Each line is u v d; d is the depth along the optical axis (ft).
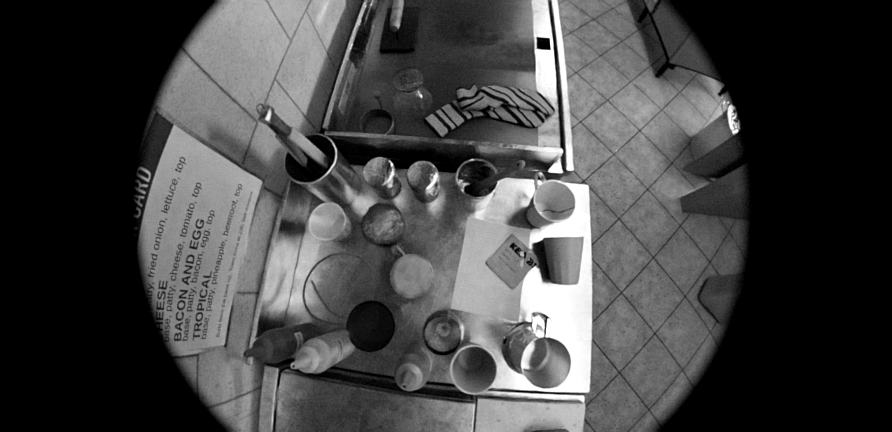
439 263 1.981
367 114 2.313
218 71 1.171
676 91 5.856
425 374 1.372
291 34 1.693
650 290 4.613
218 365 1.291
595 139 5.511
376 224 1.864
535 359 1.706
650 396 4.077
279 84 1.672
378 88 2.446
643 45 6.290
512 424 1.659
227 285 1.364
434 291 1.927
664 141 5.466
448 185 2.153
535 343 1.734
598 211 5.070
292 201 1.893
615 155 5.397
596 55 6.177
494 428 1.657
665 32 5.239
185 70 0.972
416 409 1.585
